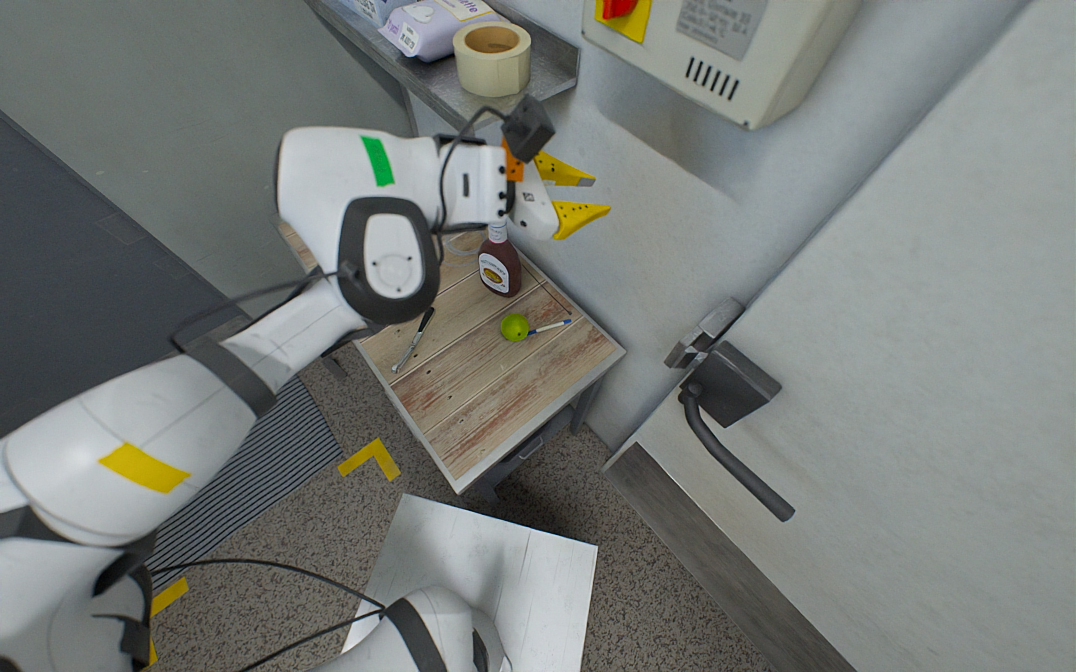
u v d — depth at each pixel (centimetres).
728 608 122.1
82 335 123.2
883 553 54.1
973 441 36.3
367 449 153.1
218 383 32.3
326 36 95.5
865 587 61.6
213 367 32.6
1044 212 24.9
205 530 137.5
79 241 107.0
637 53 39.9
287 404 161.1
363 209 31.3
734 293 59.9
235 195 106.3
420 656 39.2
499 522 80.2
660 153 56.0
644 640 124.9
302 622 125.6
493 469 135.1
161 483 26.7
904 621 58.9
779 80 31.8
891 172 29.8
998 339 30.5
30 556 23.5
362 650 39.6
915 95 32.7
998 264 28.0
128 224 111.6
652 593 131.2
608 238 77.0
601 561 135.6
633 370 100.4
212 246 111.4
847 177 39.8
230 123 94.8
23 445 24.2
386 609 44.1
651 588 131.9
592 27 42.2
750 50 31.9
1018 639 44.8
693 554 118.8
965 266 29.5
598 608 128.9
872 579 59.2
